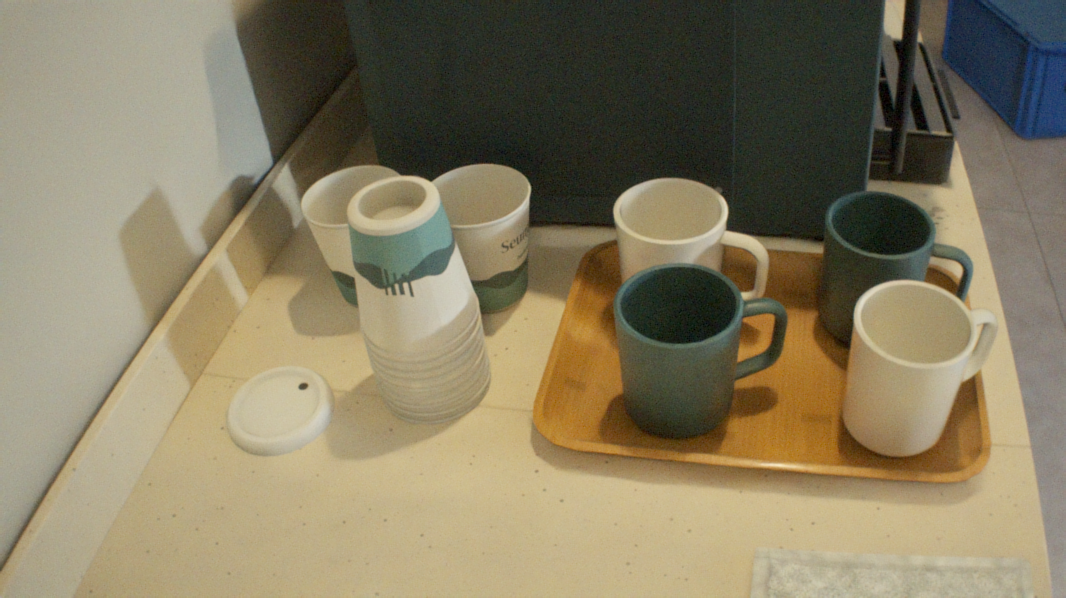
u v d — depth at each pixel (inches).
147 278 24.17
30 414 19.52
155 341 23.95
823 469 20.58
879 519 20.08
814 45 23.47
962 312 20.13
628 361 21.43
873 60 23.30
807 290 26.28
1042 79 90.82
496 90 26.60
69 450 21.02
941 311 20.87
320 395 24.55
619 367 24.68
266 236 29.56
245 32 27.93
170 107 24.45
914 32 24.13
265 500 22.37
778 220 27.57
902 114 25.97
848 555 19.28
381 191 21.80
